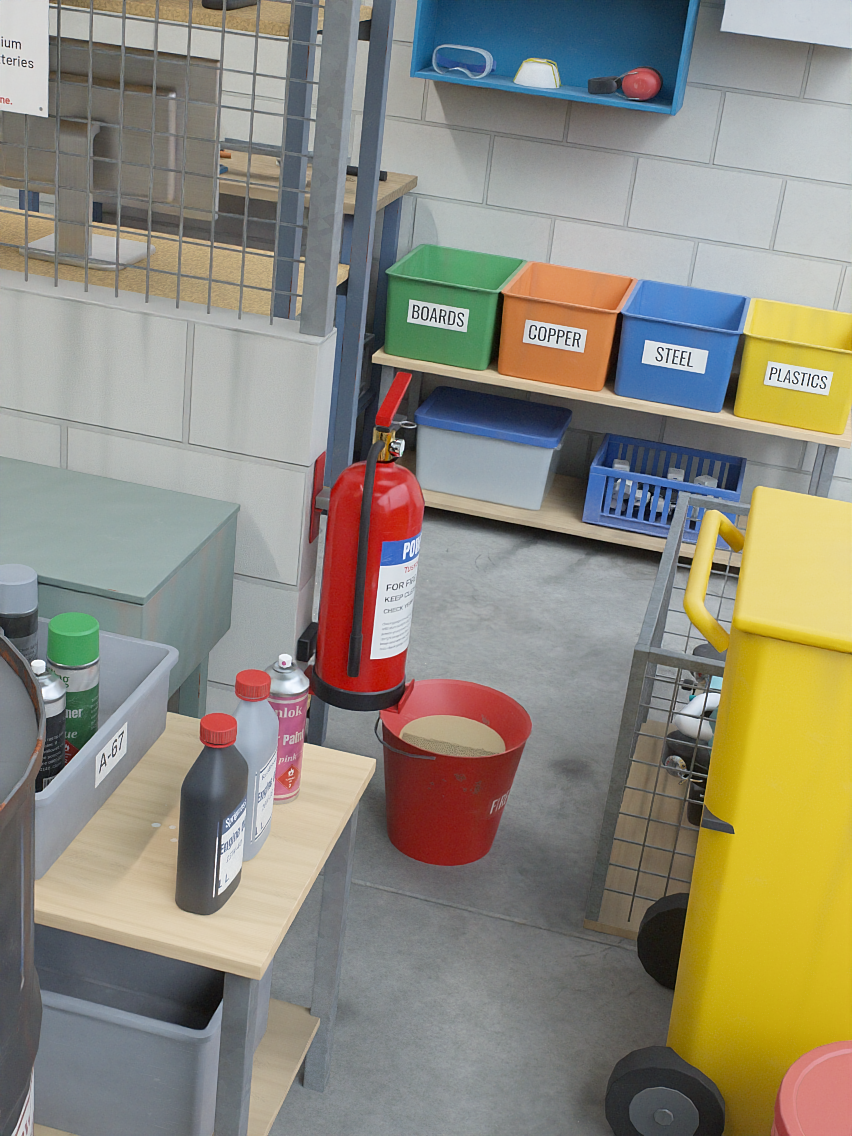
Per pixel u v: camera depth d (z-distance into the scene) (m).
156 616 2.098
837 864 1.964
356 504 2.305
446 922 2.662
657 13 4.016
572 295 4.308
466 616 3.766
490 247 4.372
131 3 2.226
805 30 3.819
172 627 2.170
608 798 2.579
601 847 2.618
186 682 2.448
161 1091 1.895
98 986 2.214
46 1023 1.898
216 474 2.368
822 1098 1.827
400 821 2.804
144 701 1.971
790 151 4.082
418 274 4.331
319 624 2.436
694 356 3.895
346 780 2.019
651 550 4.273
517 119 4.220
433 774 2.705
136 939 1.693
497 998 2.497
